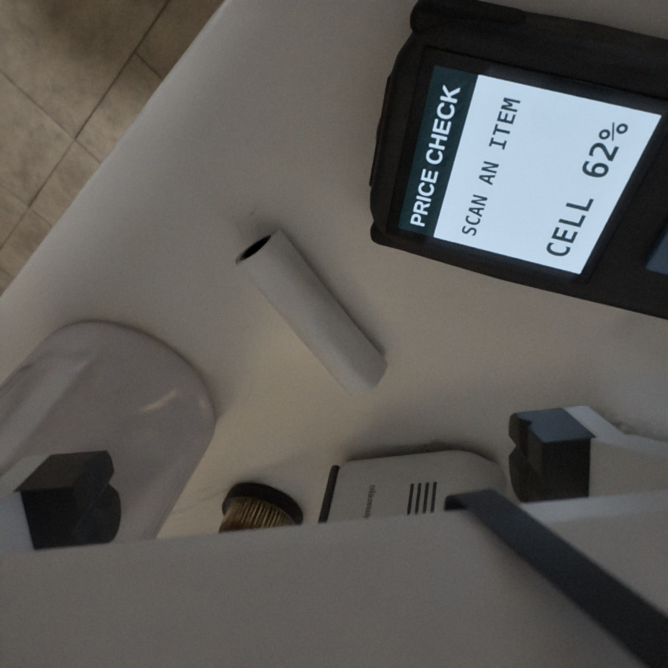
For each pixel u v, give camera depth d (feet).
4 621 0.166
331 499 1.009
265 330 0.909
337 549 0.187
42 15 3.966
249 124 0.686
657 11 0.515
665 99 0.482
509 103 0.513
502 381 0.853
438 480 0.914
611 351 0.768
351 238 0.755
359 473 1.002
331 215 0.740
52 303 0.998
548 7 0.534
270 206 0.754
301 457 1.114
